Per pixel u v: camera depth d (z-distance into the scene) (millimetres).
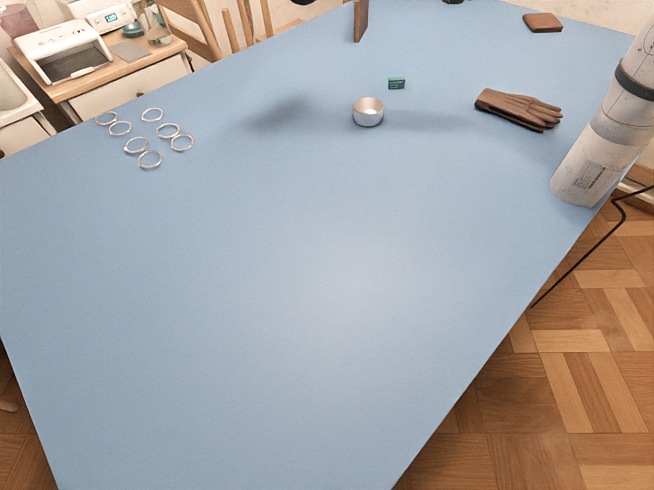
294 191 700
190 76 1002
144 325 541
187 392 477
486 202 658
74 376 498
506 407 1079
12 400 1165
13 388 1189
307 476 413
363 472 413
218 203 691
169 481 417
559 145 744
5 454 1069
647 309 1246
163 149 804
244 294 565
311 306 546
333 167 738
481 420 1061
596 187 601
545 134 768
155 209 690
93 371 501
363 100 831
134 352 515
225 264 602
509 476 974
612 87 511
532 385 1113
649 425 1031
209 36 1104
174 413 462
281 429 444
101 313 557
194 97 932
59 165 787
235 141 808
